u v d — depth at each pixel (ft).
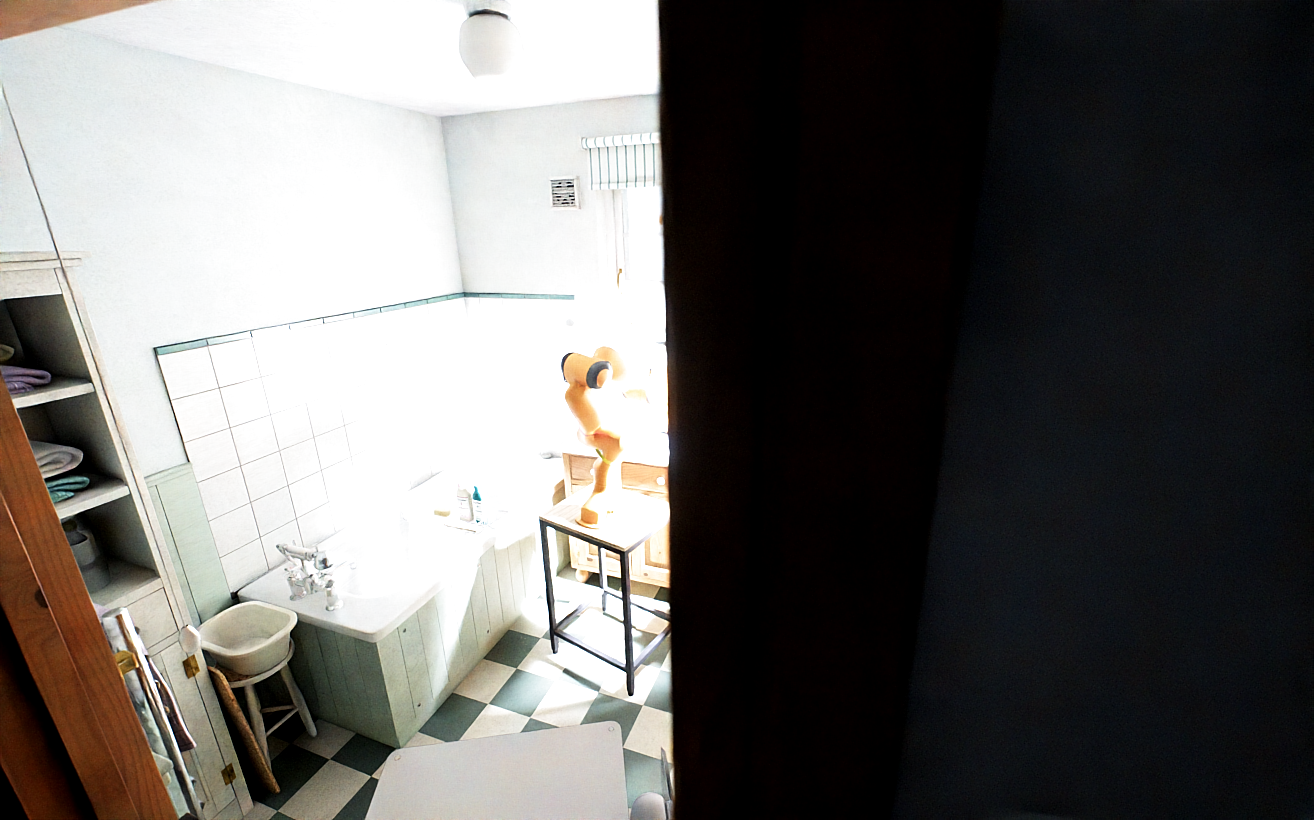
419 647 6.844
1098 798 0.628
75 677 2.243
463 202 9.796
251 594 6.827
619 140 8.342
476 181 9.585
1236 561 0.514
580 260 9.341
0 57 4.732
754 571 0.662
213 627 6.360
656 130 8.291
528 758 3.494
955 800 0.693
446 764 3.464
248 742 5.971
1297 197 0.430
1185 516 0.518
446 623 7.277
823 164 0.472
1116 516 0.538
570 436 10.433
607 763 3.453
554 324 9.843
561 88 7.714
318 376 7.718
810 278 0.503
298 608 6.553
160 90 5.792
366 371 8.455
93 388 4.580
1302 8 0.400
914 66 0.430
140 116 5.655
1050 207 0.485
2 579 2.025
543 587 9.693
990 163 0.491
